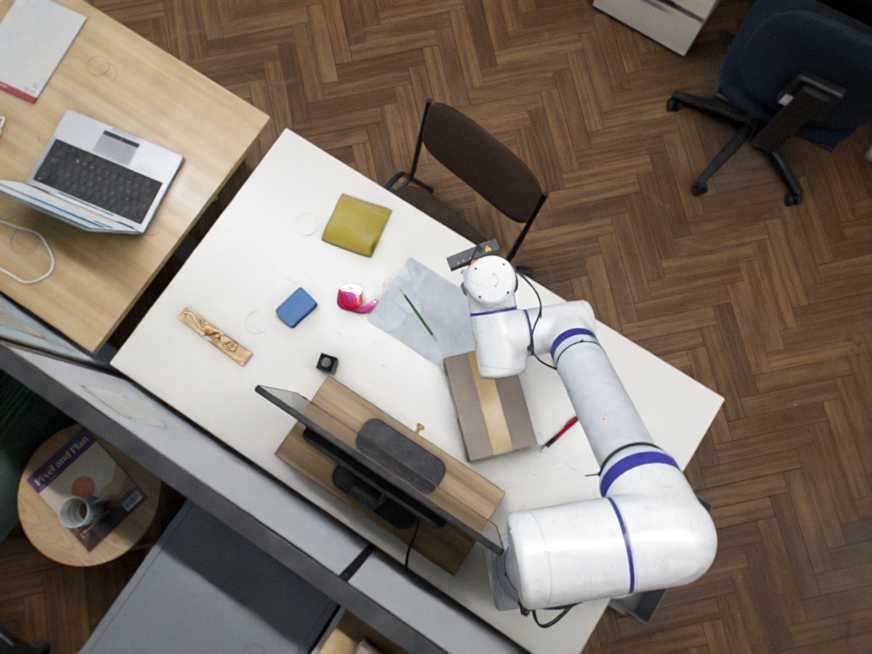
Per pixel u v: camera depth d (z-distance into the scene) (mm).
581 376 1302
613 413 1196
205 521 1833
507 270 1426
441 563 1692
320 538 1579
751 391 2605
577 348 1365
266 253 1955
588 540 971
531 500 1822
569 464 1839
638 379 1882
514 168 1938
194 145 2007
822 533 2507
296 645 1774
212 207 2752
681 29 2714
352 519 1814
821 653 2429
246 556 1816
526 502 1821
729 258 2705
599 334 1907
